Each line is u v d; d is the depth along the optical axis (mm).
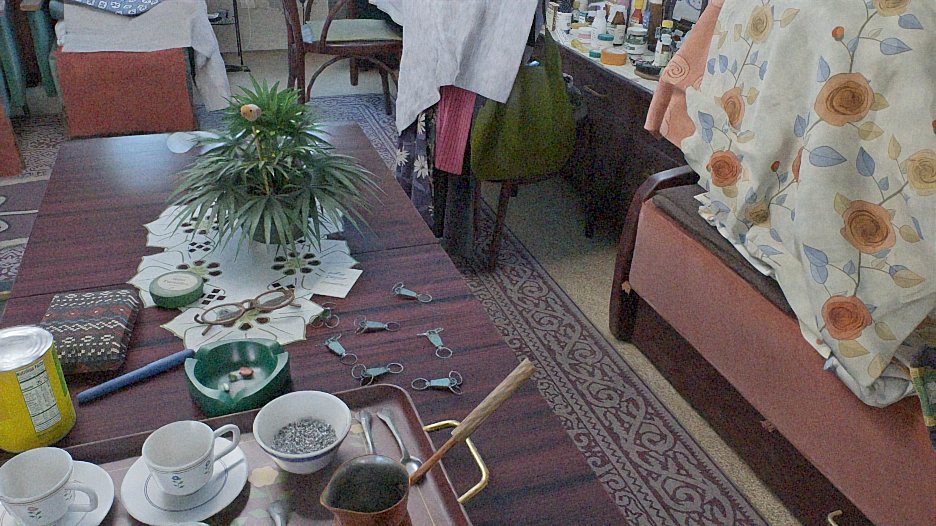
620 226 2335
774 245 1293
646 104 2106
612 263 2324
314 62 4312
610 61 2305
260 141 1016
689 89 1426
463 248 2149
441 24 1849
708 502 1459
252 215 983
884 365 1068
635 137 2184
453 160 1989
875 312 1094
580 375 1802
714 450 1599
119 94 2821
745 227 1345
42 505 588
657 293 1698
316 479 686
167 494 653
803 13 1167
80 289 962
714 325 1511
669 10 2439
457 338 904
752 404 1426
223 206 996
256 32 4468
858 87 1099
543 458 730
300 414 721
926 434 1063
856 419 1183
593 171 2452
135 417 753
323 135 1515
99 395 774
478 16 1814
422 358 865
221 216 985
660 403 1722
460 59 1815
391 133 3273
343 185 1074
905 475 1107
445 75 1863
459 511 643
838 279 1104
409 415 759
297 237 1103
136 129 2905
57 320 833
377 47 2841
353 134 1529
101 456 691
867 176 1119
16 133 3069
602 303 2111
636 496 1465
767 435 1454
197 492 657
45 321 830
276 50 4525
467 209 2098
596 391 1750
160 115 2918
